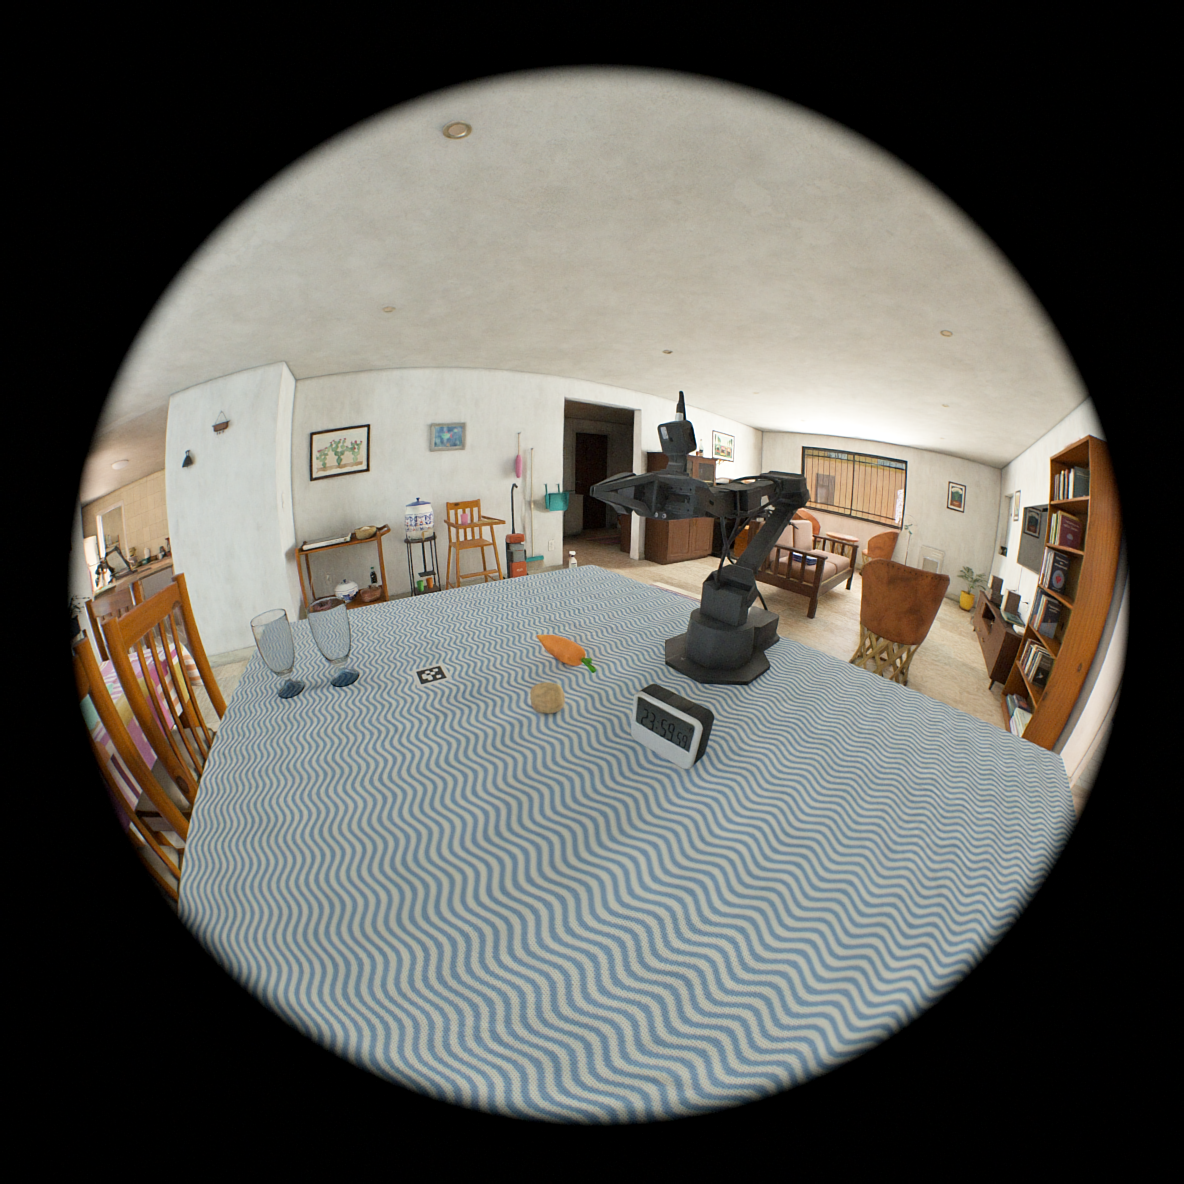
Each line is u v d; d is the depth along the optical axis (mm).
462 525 2790
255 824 188
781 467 5992
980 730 308
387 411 2542
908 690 479
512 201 650
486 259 1067
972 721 338
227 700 1282
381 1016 65
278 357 1294
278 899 123
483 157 369
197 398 941
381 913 166
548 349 2569
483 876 236
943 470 3314
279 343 1125
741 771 375
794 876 218
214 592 1509
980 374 890
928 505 3719
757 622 684
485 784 355
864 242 518
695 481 411
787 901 193
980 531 2946
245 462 1476
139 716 199
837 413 3417
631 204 702
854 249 595
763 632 680
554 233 914
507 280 1317
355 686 505
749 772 371
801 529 3870
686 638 673
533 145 350
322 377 2000
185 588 501
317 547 2215
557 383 3483
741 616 592
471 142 282
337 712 430
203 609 1445
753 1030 75
